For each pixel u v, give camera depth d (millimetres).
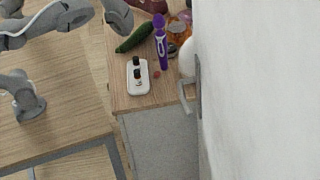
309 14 339
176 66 1410
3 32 1063
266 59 482
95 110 1274
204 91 1027
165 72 1394
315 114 365
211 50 830
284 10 395
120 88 1359
